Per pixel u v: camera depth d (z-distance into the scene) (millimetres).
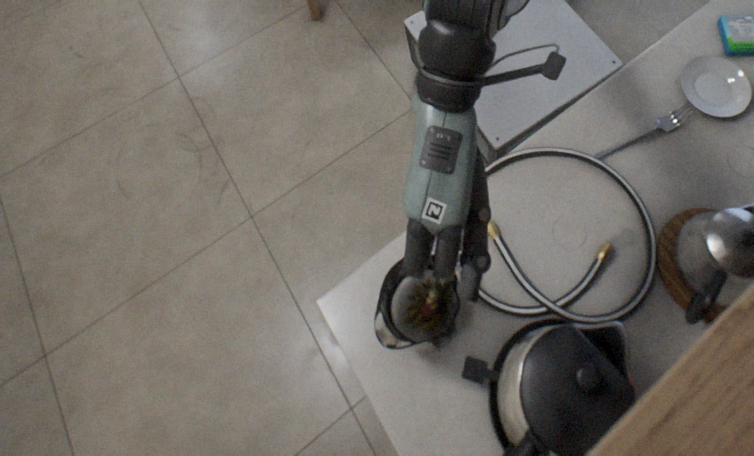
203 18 2233
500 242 885
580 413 591
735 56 1079
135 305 1672
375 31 2189
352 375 1568
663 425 419
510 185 948
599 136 994
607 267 876
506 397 685
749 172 955
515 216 920
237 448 1482
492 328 832
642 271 872
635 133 996
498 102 1684
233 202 1834
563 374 610
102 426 1512
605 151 972
